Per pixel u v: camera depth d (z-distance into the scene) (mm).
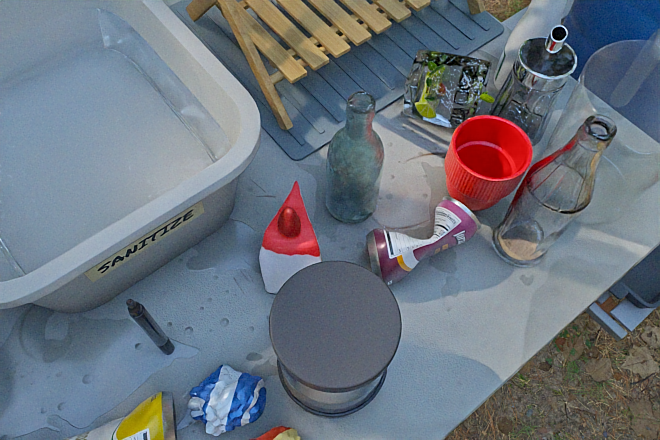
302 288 463
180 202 501
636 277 1211
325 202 678
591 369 1330
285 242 580
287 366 432
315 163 705
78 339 591
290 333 445
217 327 601
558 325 611
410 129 734
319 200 679
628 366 1336
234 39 795
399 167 705
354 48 796
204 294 618
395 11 740
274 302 457
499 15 1896
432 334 603
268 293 620
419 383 578
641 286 1201
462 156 664
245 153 528
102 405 560
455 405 568
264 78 677
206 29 806
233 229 657
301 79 763
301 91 755
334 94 754
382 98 753
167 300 614
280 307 455
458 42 806
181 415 557
